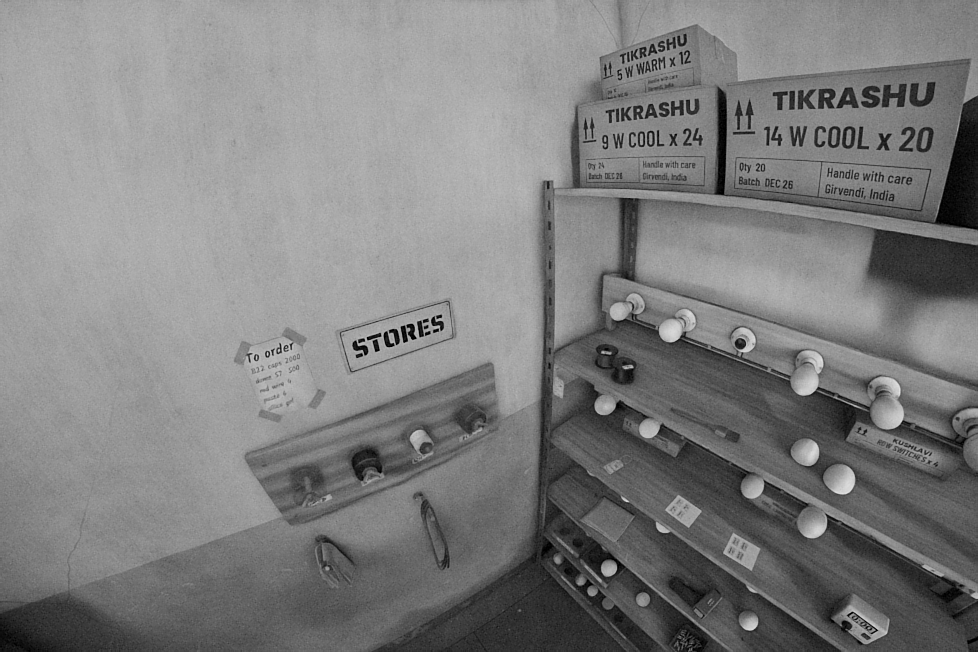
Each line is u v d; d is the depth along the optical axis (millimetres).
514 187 717
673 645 713
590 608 1113
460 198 650
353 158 507
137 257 342
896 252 392
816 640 441
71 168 249
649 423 814
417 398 709
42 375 272
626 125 568
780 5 412
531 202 757
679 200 479
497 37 572
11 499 247
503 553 1216
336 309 569
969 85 219
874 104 225
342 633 816
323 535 674
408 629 1030
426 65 518
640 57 520
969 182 200
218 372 463
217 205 400
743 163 414
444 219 644
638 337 961
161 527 429
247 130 392
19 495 255
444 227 649
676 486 758
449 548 983
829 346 462
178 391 424
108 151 276
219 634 542
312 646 753
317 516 653
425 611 1047
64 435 302
